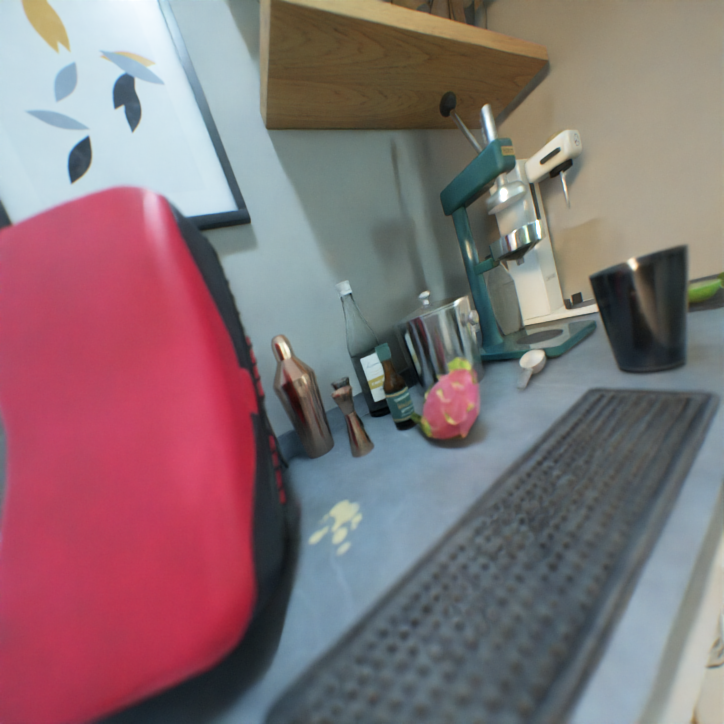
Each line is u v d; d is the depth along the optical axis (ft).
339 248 1.944
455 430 1.034
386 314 2.129
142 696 0.471
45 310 0.649
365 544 0.762
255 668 0.558
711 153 1.765
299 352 1.793
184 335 0.663
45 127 1.217
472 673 0.400
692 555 0.452
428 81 1.862
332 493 1.094
